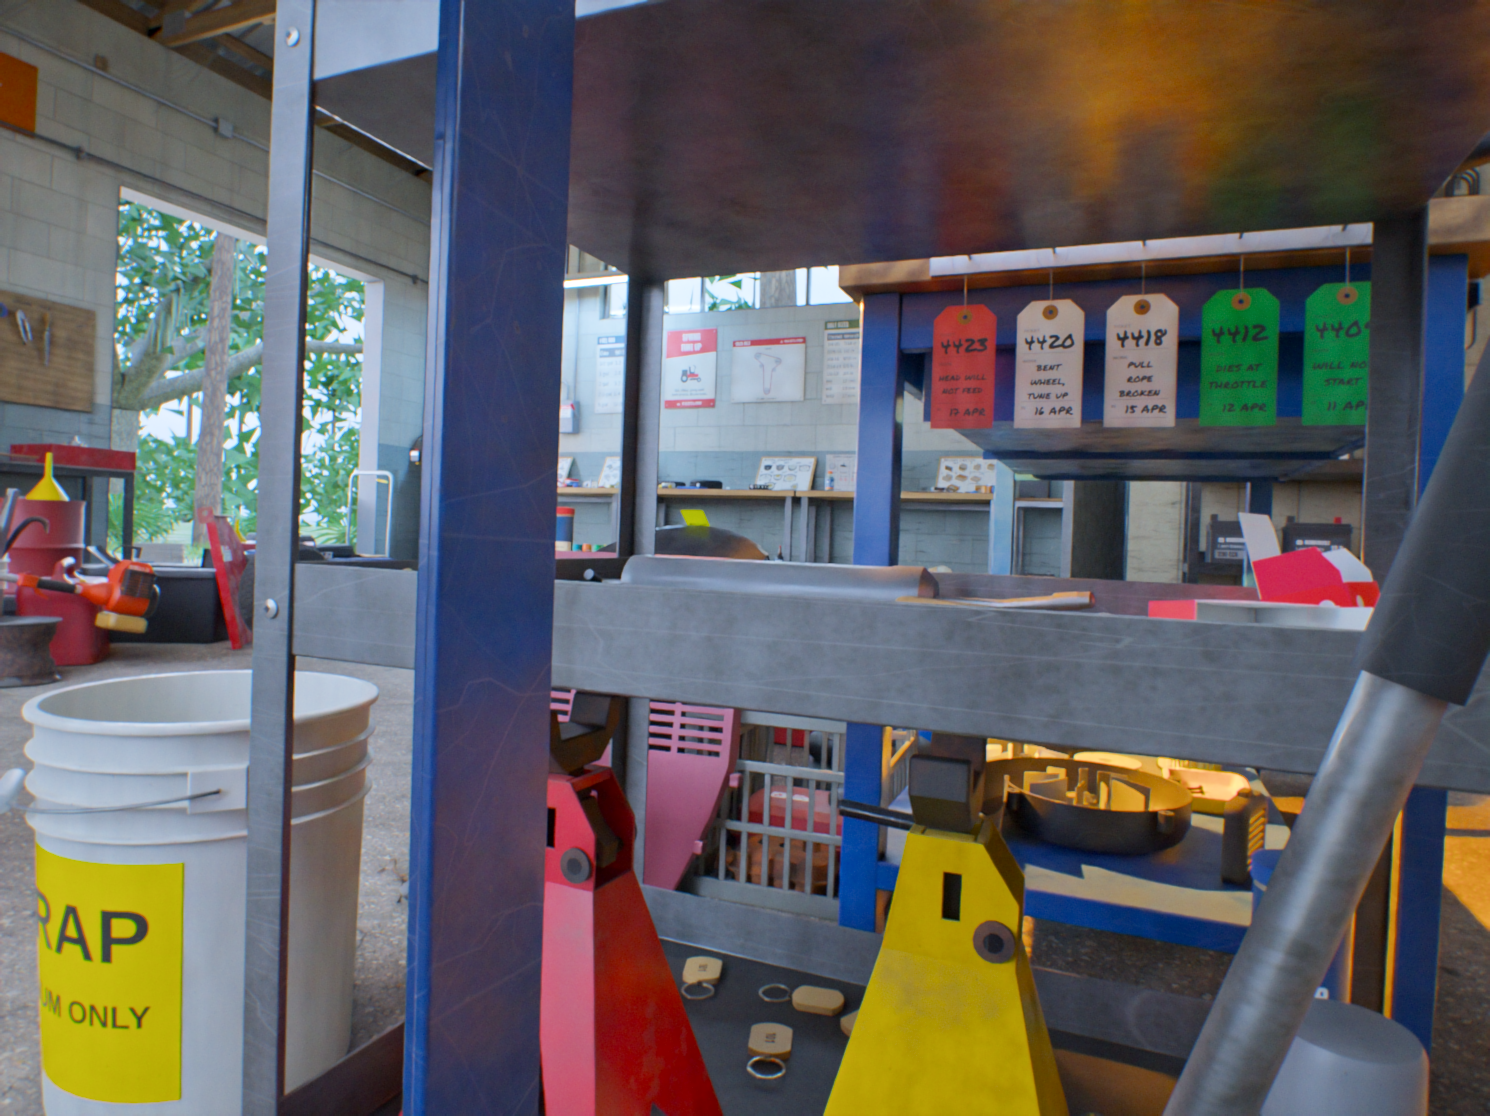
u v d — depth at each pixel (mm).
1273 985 239
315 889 830
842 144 594
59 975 757
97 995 746
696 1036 747
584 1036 531
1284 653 331
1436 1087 905
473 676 141
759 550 1772
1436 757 312
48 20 5153
